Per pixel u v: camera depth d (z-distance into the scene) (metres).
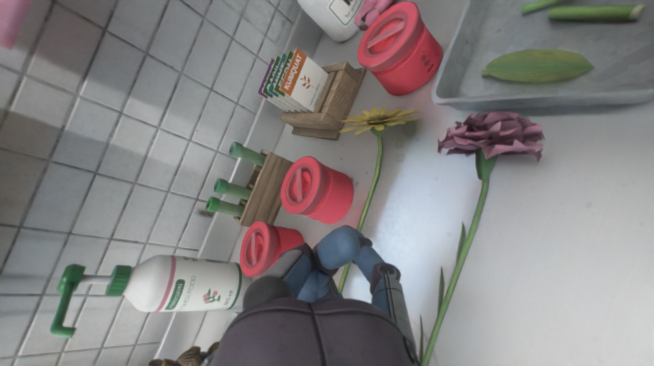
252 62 0.464
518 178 0.182
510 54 0.198
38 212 0.345
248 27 0.445
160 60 0.383
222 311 0.441
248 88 0.470
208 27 0.410
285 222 0.383
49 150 0.337
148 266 0.320
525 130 0.151
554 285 0.152
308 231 0.336
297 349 0.071
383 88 0.315
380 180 0.273
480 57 0.230
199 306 0.349
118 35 0.349
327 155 0.358
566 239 0.154
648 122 0.145
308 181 0.286
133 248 0.422
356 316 0.080
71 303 0.391
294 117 0.385
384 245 0.245
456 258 0.189
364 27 0.361
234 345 0.075
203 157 0.453
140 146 0.394
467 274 0.186
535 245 0.164
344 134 0.344
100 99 0.354
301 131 0.418
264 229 0.308
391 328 0.081
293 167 0.303
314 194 0.256
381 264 0.158
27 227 0.342
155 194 0.422
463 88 0.231
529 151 0.172
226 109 0.456
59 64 0.324
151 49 0.374
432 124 0.248
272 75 0.363
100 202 0.381
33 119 0.322
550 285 0.153
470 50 0.231
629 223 0.139
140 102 0.381
